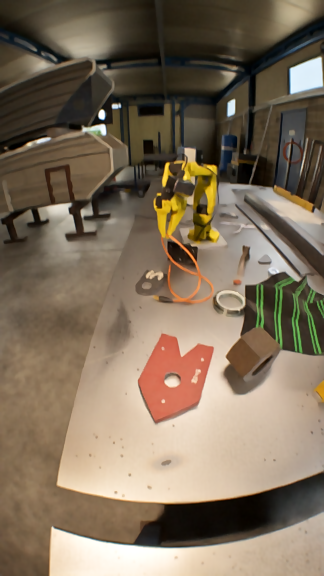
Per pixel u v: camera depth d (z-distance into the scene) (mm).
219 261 603
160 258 619
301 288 469
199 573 71
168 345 353
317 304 422
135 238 737
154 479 193
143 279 519
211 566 79
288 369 315
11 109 1602
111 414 267
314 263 579
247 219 912
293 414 248
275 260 611
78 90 1627
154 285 499
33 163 2146
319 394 255
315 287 498
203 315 431
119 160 2624
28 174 2264
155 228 809
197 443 233
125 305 459
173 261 555
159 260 610
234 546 102
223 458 212
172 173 435
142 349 366
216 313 435
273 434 229
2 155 1988
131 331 399
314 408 248
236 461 206
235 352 293
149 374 308
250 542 103
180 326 409
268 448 214
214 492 174
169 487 183
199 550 104
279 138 4144
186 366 319
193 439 238
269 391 287
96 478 188
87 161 2243
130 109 9787
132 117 10133
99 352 358
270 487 166
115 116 10045
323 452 186
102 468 201
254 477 183
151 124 10460
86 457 211
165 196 403
